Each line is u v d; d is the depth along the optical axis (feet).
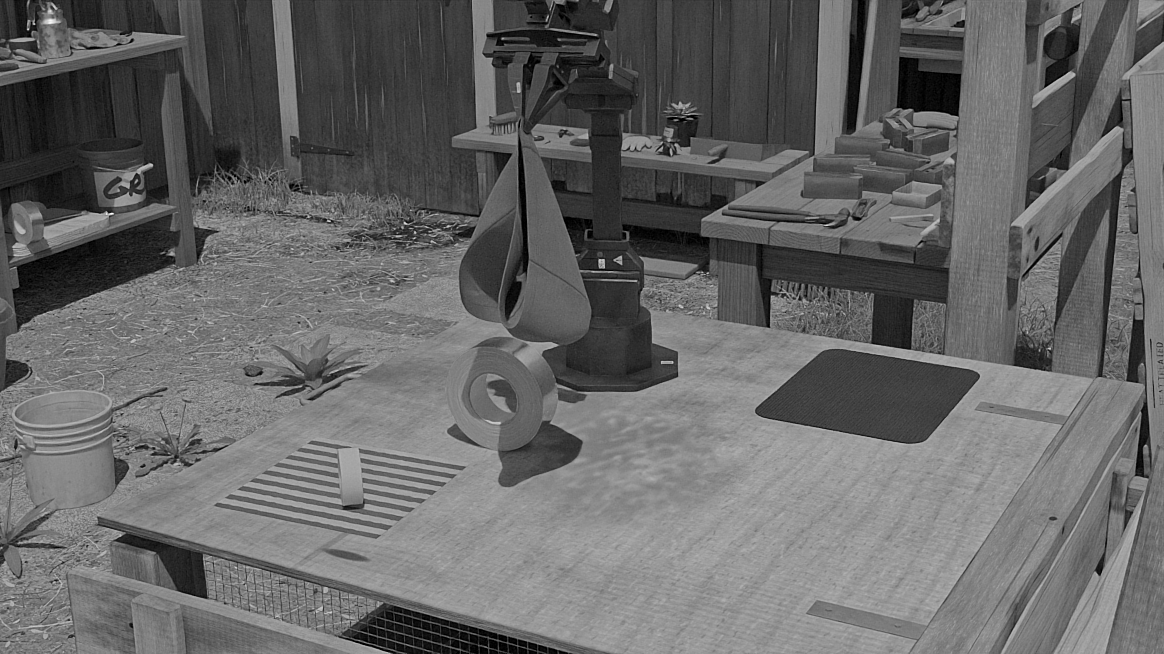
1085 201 9.228
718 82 19.746
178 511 6.390
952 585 5.735
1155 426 10.397
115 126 22.098
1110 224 10.405
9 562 12.389
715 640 5.394
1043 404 7.351
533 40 6.153
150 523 6.290
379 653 5.551
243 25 23.009
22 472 14.135
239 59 23.225
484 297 6.421
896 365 7.832
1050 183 11.894
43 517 13.244
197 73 23.381
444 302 18.502
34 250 17.835
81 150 19.203
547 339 6.095
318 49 22.491
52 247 18.061
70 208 19.690
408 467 6.763
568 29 6.191
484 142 19.827
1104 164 9.578
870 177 11.752
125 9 21.944
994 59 7.744
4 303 16.014
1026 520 6.193
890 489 6.505
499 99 21.390
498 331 8.403
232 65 23.395
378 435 7.101
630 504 6.402
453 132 21.818
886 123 13.408
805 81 19.264
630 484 6.582
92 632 6.211
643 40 20.128
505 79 21.255
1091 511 6.721
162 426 15.071
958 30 18.525
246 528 6.239
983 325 8.163
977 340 8.201
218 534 6.192
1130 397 7.384
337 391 7.613
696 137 19.098
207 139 23.775
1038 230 8.241
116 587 6.065
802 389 7.544
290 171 23.374
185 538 6.163
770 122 19.573
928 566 5.874
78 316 18.207
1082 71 10.169
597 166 7.481
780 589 5.723
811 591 5.707
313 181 23.226
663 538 6.115
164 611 5.879
